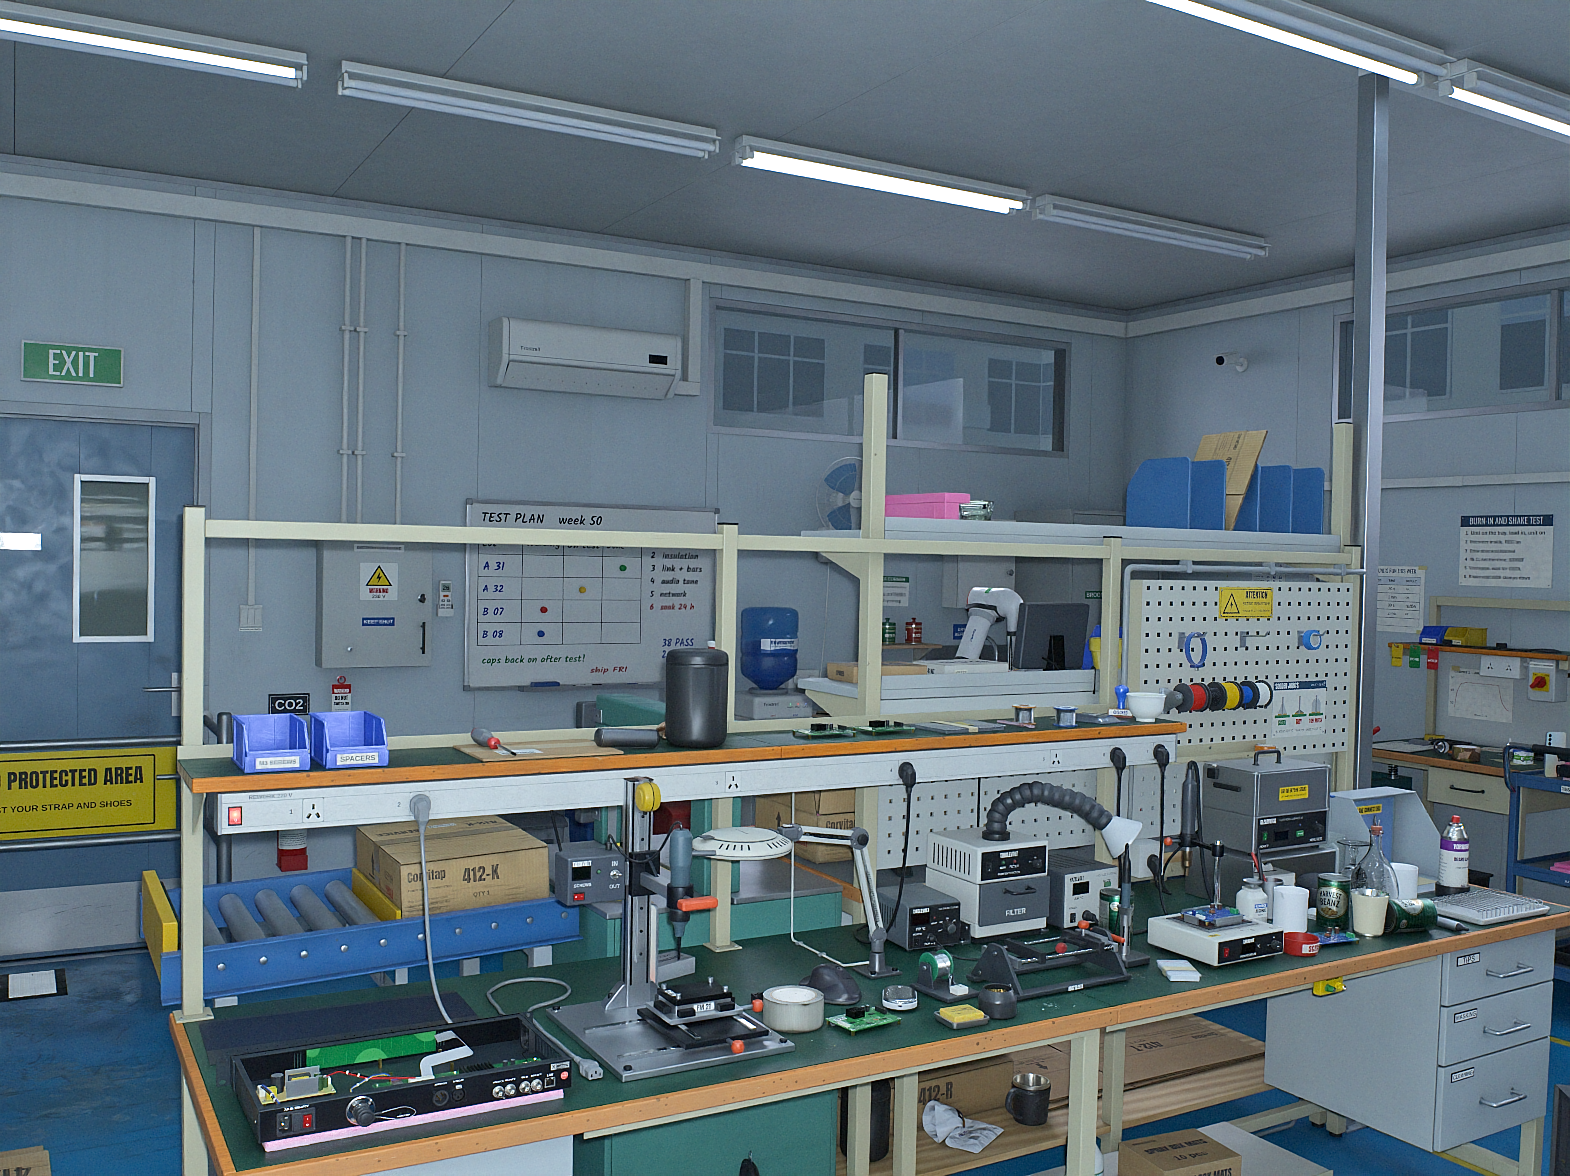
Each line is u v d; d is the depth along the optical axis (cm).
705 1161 289.7
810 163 471.2
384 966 266.9
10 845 448.0
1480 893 326.9
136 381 516.8
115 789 464.6
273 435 542.5
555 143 474.2
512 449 591.9
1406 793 354.2
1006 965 250.8
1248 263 637.6
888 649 692.8
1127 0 342.0
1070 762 294.5
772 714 619.0
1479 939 298.4
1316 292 647.5
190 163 503.7
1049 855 312.8
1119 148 466.0
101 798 462.5
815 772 262.5
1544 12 339.2
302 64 386.3
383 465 564.6
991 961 254.7
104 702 518.2
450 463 578.6
